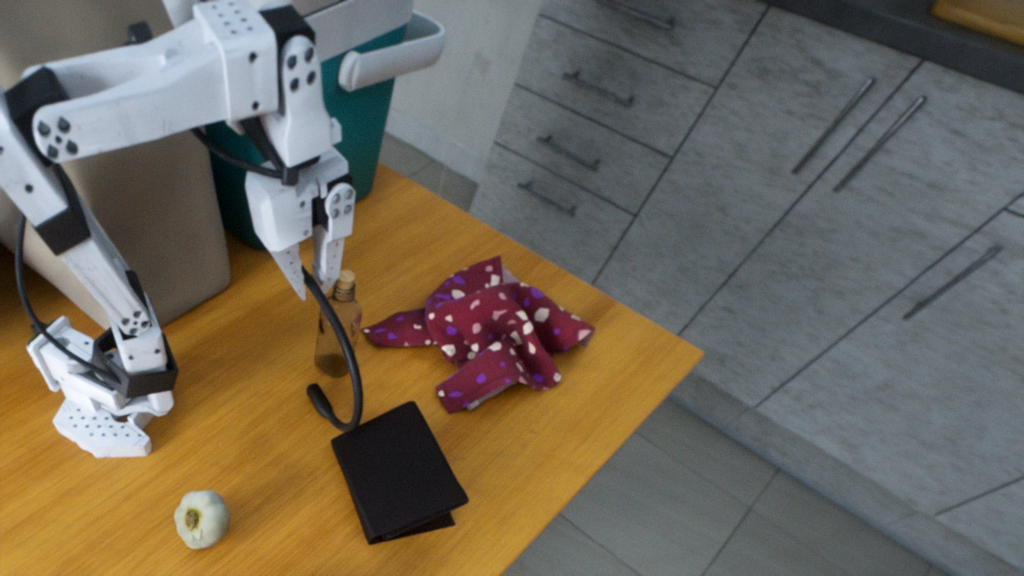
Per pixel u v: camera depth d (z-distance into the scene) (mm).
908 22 932
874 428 1343
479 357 497
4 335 529
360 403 414
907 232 1105
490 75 1977
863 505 1518
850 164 1105
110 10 365
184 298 537
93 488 452
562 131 1442
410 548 436
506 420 501
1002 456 1206
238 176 539
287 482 461
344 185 344
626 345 552
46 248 464
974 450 1233
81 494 449
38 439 473
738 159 1224
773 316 1353
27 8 341
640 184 1387
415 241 619
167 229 486
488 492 463
